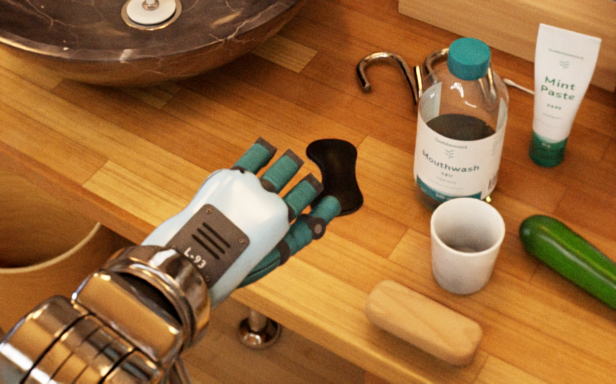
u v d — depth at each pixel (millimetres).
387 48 1069
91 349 445
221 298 537
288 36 1090
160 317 486
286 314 823
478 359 772
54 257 1776
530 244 827
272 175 587
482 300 816
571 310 803
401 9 1110
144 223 892
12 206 1687
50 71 911
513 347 779
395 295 784
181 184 928
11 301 1496
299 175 932
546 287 823
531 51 1036
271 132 977
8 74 1055
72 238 1751
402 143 960
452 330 756
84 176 939
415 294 784
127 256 509
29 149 968
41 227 1736
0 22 975
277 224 564
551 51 865
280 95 1018
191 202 562
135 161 952
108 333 462
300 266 850
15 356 435
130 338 478
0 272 1432
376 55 1044
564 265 807
